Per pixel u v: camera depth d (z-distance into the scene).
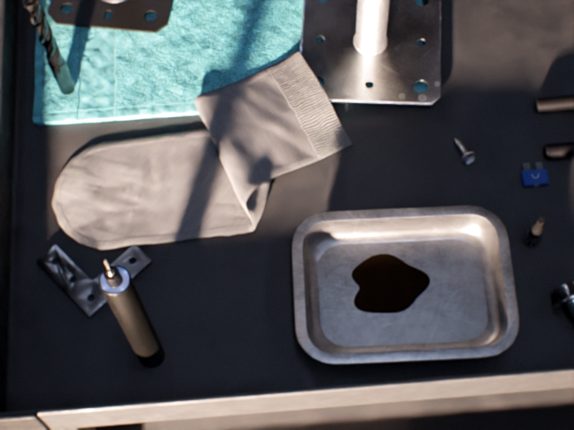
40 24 0.772
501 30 0.879
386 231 0.794
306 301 0.763
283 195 0.824
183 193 0.824
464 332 0.767
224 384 0.766
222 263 0.803
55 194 0.827
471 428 1.070
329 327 0.771
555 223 0.810
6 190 0.814
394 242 0.796
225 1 0.891
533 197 0.819
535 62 0.866
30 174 0.837
